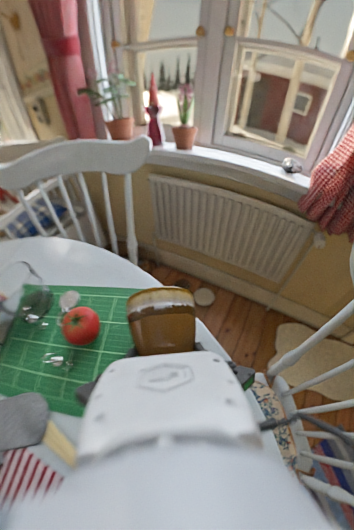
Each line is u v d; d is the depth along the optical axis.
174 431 0.056
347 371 1.027
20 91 0.430
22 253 0.337
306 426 0.855
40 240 0.362
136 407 0.081
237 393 0.097
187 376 0.114
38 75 0.374
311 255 0.800
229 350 1.052
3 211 0.788
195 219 0.843
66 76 0.327
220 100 0.459
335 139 0.417
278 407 0.488
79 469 0.054
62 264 0.327
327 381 0.987
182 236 0.969
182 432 0.057
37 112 0.524
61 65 0.289
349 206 0.451
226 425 0.072
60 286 0.296
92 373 0.230
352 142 0.320
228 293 1.257
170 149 0.578
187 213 0.830
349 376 1.009
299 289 1.007
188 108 0.461
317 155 0.500
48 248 0.349
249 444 0.071
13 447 0.154
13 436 0.162
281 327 1.151
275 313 1.212
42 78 0.390
